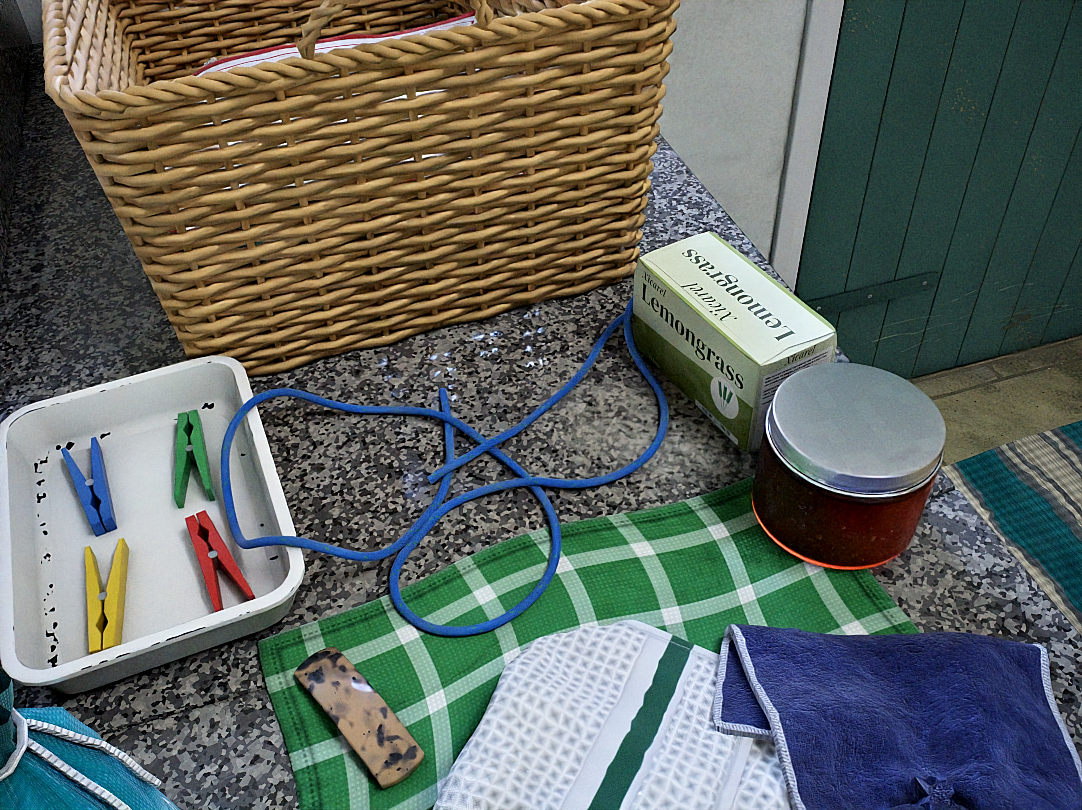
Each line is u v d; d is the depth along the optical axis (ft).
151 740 1.596
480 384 2.180
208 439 2.066
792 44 4.545
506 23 1.826
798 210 5.146
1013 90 5.133
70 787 1.102
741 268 2.061
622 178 2.181
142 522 1.909
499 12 2.927
